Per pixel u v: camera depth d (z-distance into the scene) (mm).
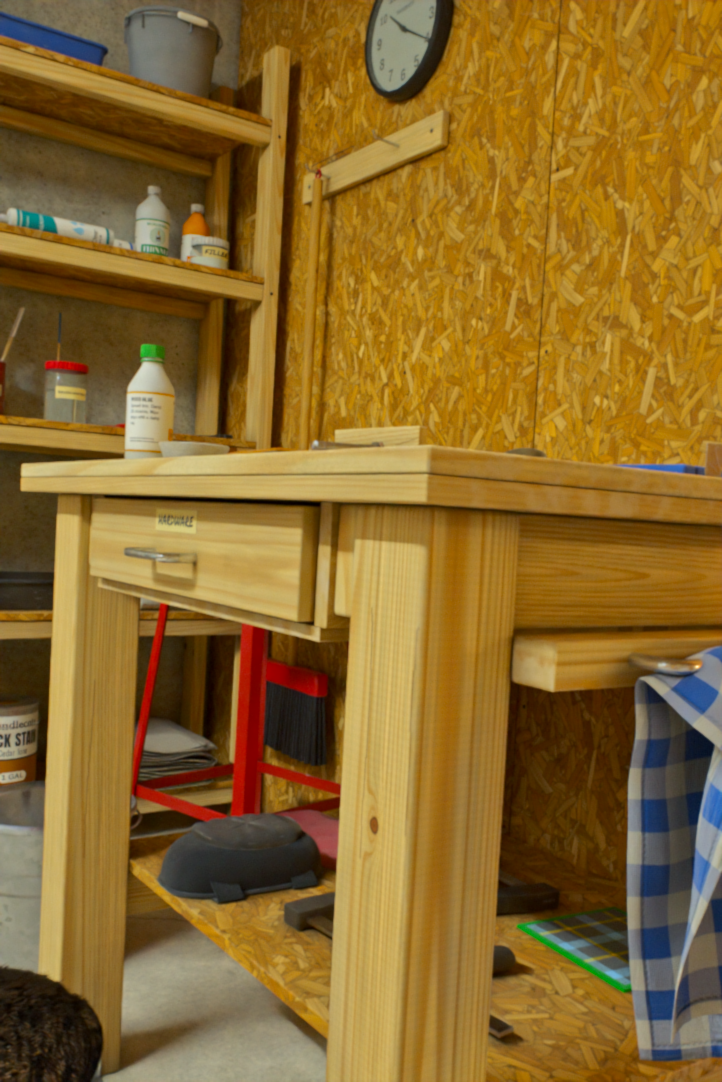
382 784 726
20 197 2400
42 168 2424
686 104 1488
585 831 1622
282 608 838
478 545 719
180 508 1010
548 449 1708
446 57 1958
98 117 2369
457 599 711
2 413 2287
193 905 1210
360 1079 741
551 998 1022
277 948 1103
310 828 1522
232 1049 1437
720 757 710
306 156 2388
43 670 2506
